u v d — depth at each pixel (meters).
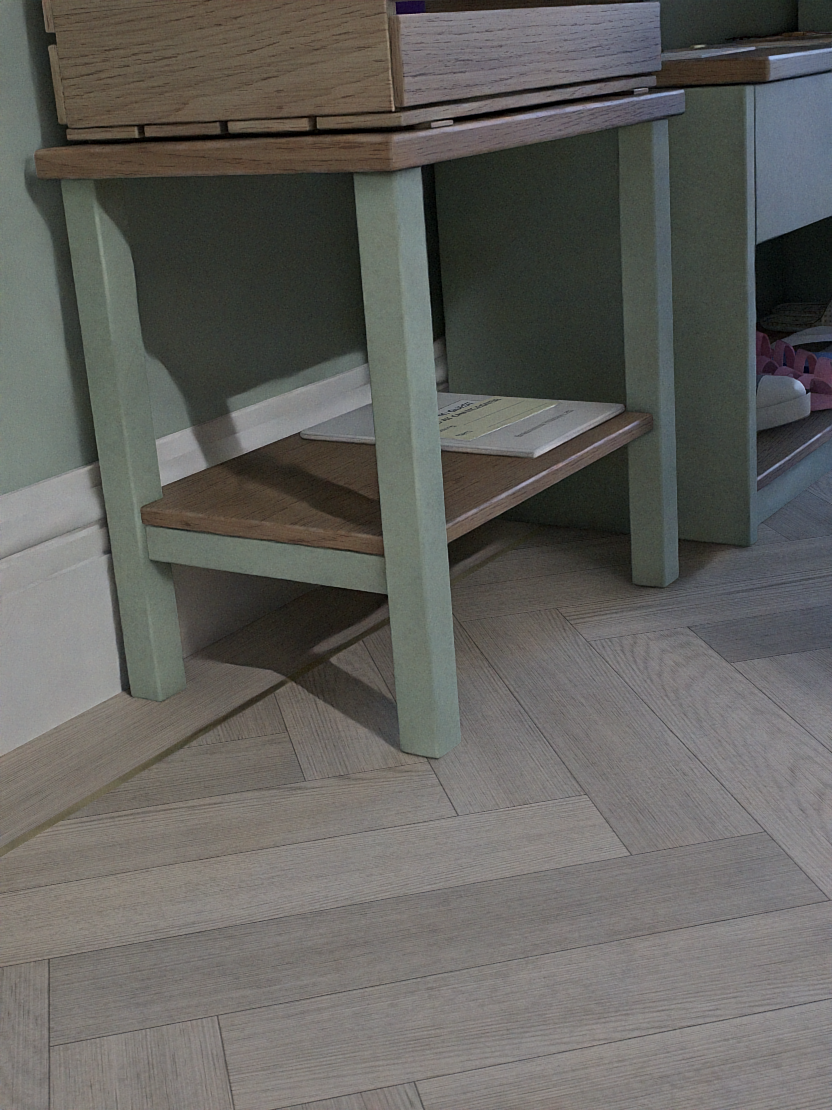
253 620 1.463
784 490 1.677
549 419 1.390
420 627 1.123
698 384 1.537
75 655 1.273
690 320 1.522
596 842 1.019
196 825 1.083
